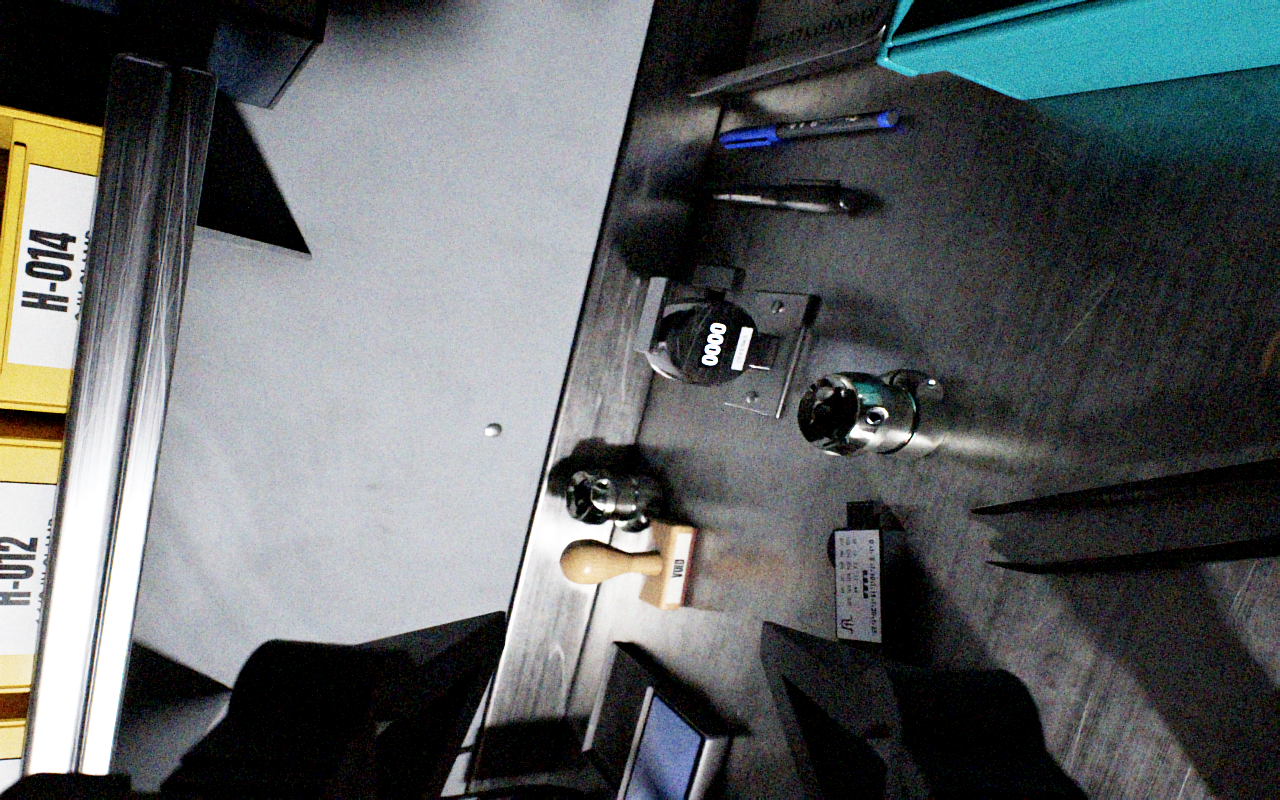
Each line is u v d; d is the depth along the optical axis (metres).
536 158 0.503
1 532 0.271
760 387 0.470
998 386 0.343
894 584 0.368
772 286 0.479
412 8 0.453
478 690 0.178
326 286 0.473
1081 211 0.322
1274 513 0.255
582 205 0.523
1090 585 0.300
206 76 0.248
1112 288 0.307
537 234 0.516
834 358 0.428
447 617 0.562
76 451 0.260
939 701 0.122
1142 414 0.292
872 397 0.338
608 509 0.526
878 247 0.411
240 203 0.444
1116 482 0.297
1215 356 0.275
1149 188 0.300
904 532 0.374
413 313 0.497
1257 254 0.268
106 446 0.263
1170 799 0.269
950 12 0.319
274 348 0.470
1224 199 0.278
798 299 0.451
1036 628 0.316
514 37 0.479
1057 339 0.323
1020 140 0.349
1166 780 0.271
